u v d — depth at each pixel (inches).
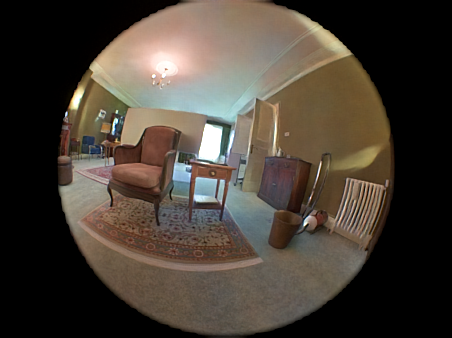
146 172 29.69
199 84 112.95
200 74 92.16
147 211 35.38
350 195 26.60
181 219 38.25
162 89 119.48
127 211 29.10
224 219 45.35
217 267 19.50
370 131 15.63
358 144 24.80
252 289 12.83
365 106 14.59
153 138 45.74
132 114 47.21
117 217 22.82
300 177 55.30
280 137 91.93
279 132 93.64
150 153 45.44
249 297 10.55
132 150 40.29
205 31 34.01
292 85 72.21
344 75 19.98
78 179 21.58
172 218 37.06
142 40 24.37
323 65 32.64
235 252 25.85
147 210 36.06
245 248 27.95
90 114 51.91
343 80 22.83
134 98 130.85
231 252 25.72
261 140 97.27
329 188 42.27
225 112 200.44
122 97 111.99
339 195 34.82
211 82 107.70
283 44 35.35
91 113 53.37
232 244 29.51
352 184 25.14
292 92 73.74
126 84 81.65
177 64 71.75
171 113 55.15
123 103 127.45
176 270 15.57
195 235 30.93
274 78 80.10
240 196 83.09
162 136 46.66
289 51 39.90
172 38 35.52
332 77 30.38
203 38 41.47
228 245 28.81
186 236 29.24
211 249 25.90
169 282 11.45
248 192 97.92
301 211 58.16
